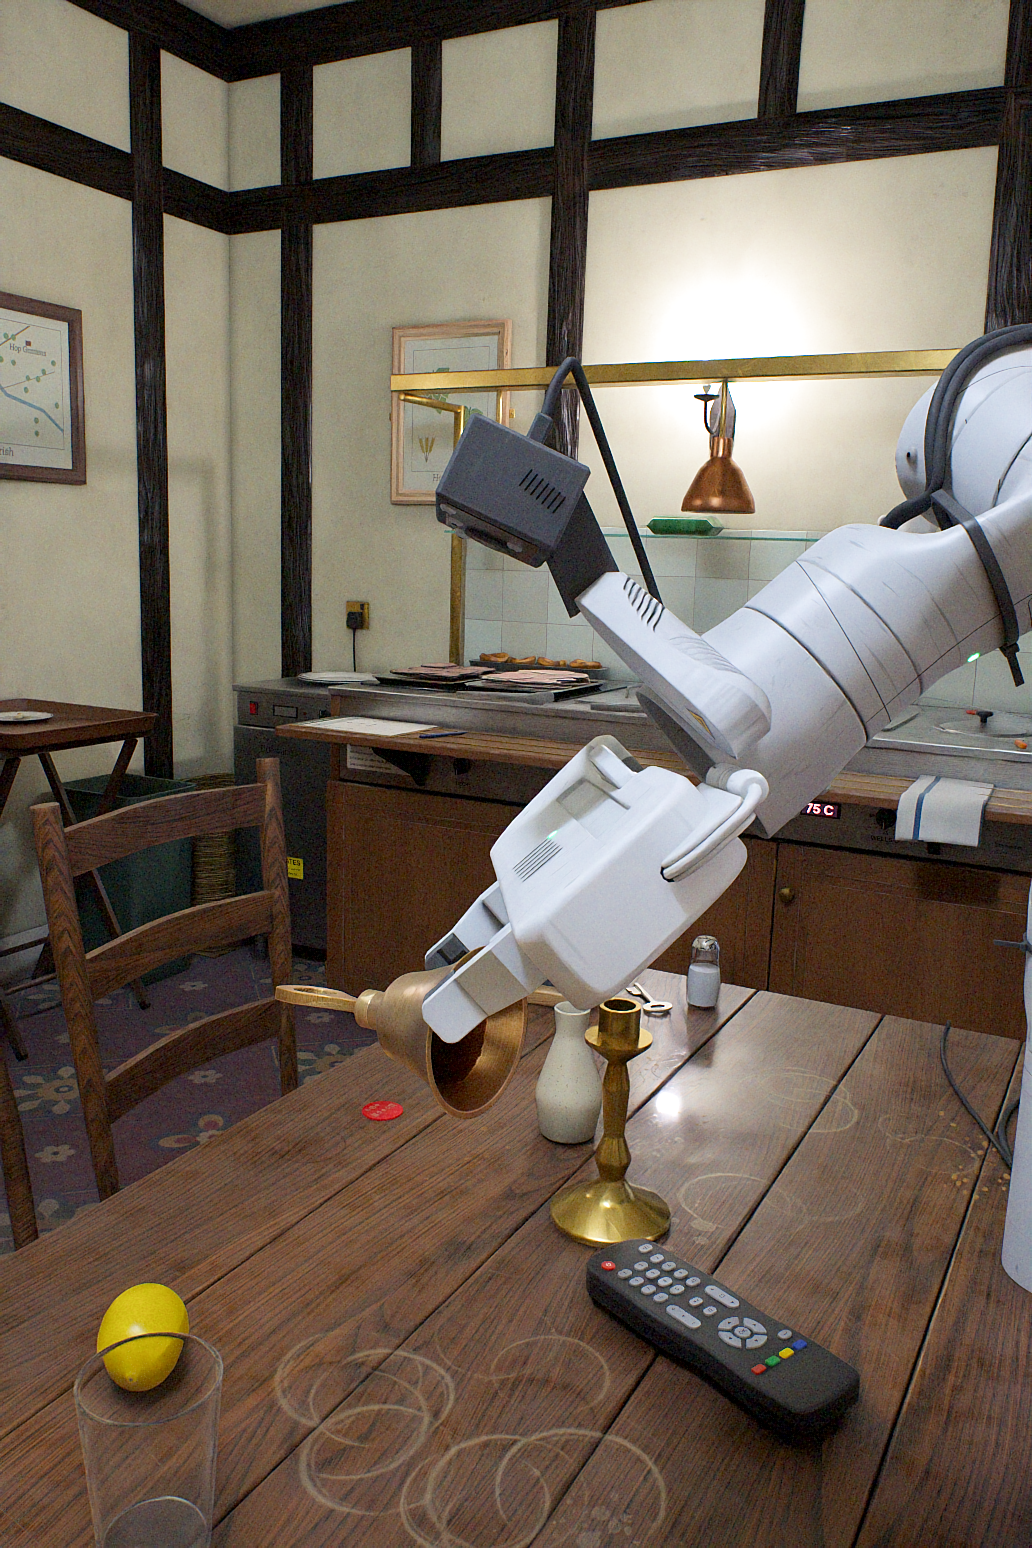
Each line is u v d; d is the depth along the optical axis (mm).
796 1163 1054
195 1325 809
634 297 3336
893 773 2518
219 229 3882
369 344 3749
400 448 3731
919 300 2998
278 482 3984
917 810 2238
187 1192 976
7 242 3216
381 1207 963
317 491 3917
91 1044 1318
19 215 3239
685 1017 1384
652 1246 871
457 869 3030
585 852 390
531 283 3471
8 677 3375
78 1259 879
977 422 450
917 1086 1217
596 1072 1079
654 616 416
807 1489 680
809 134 3051
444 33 3470
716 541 3316
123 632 3731
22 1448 692
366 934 3192
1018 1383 774
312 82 3709
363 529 3856
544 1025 1348
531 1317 829
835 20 2994
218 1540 632
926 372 2620
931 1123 1137
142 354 3658
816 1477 690
